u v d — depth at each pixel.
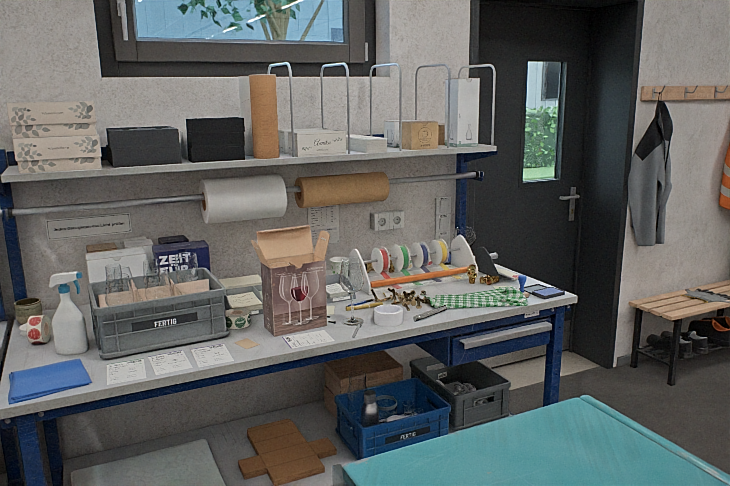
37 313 2.172
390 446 2.403
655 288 3.860
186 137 2.278
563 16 3.501
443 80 2.894
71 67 2.220
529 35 3.427
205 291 1.976
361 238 2.881
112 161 2.077
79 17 2.198
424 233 3.027
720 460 2.857
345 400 2.604
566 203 3.806
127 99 2.323
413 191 2.950
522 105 3.502
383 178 2.586
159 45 2.439
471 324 2.240
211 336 2.009
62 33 2.186
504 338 2.268
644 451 0.401
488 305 2.288
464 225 3.029
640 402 3.402
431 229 3.039
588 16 3.578
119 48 2.380
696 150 3.758
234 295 2.348
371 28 2.828
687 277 3.974
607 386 3.593
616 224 3.615
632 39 3.364
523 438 0.419
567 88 3.616
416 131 2.518
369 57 2.853
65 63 2.210
